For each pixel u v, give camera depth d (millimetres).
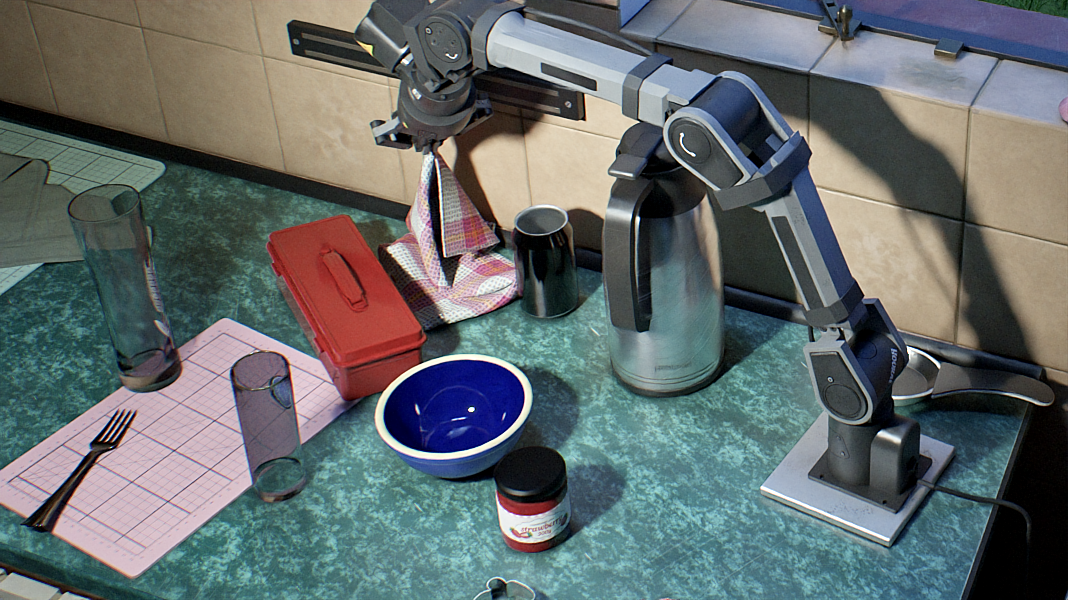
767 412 1689
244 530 1526
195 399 1669
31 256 1854
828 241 1486
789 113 1686
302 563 1495
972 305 1734
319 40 1837
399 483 1585
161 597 1456
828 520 1561
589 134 1796
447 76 1558
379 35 1566
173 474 1579
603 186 1827
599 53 1491
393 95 1866
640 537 1538
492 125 1837
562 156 1825
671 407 1690
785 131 1483
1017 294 1706
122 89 2020
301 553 1505
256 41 1897
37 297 1800
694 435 1657
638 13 1765
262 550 1507
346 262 1768
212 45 1926
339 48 1835
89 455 1581
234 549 1506
